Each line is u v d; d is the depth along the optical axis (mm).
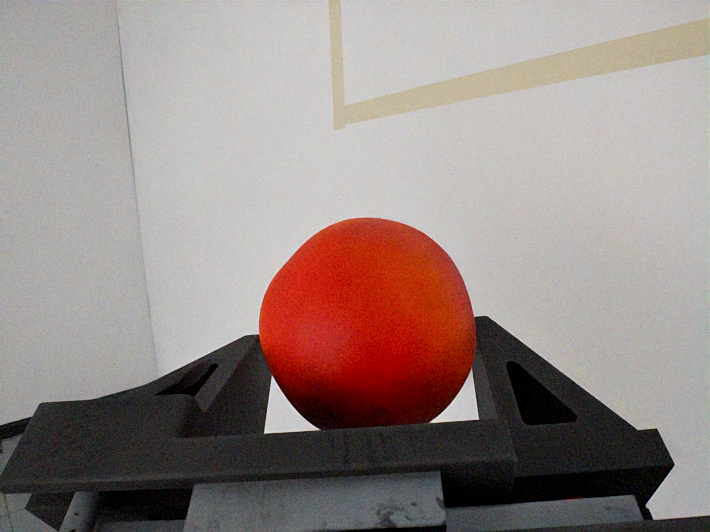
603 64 236
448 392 108
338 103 400
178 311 799
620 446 95
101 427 83
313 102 427
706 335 218
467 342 109
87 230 851
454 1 298
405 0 329
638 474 93
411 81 335
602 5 232
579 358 269
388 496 71
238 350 122
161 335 898
